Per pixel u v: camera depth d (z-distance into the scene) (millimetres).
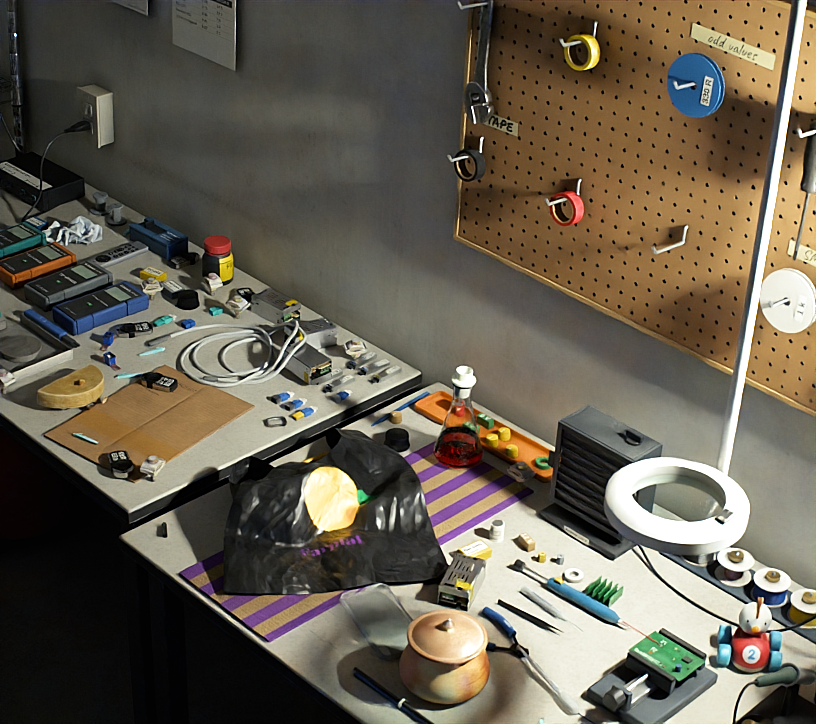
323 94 2905
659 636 2287
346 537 2502
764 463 2458
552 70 2470
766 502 2481
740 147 2267
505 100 2562
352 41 2802
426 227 2829
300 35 2895
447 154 2729
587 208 2516
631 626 2301
